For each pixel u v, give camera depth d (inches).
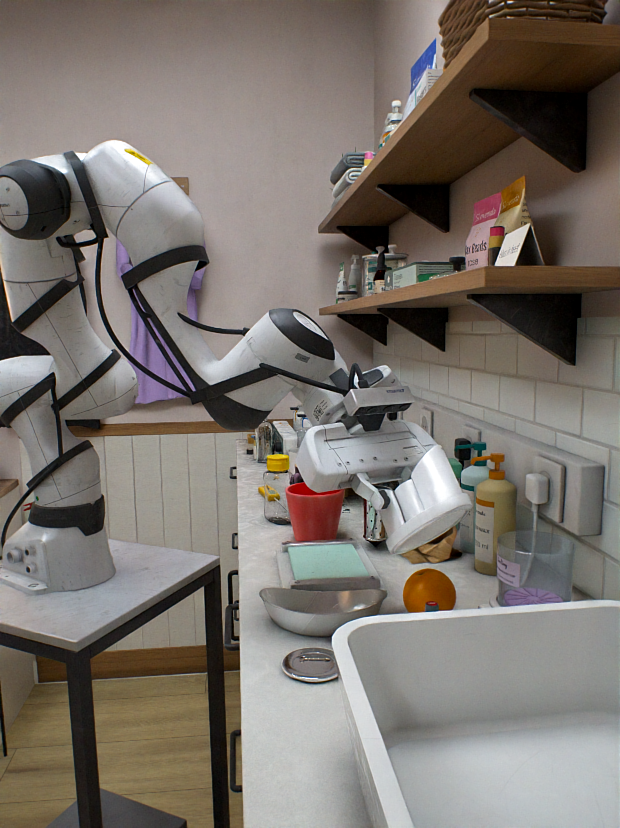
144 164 33.05
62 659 35.75
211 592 47.89
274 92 86.88
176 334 33.94
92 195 32.75
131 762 75.87
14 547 43.67
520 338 44.46
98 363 40.93
